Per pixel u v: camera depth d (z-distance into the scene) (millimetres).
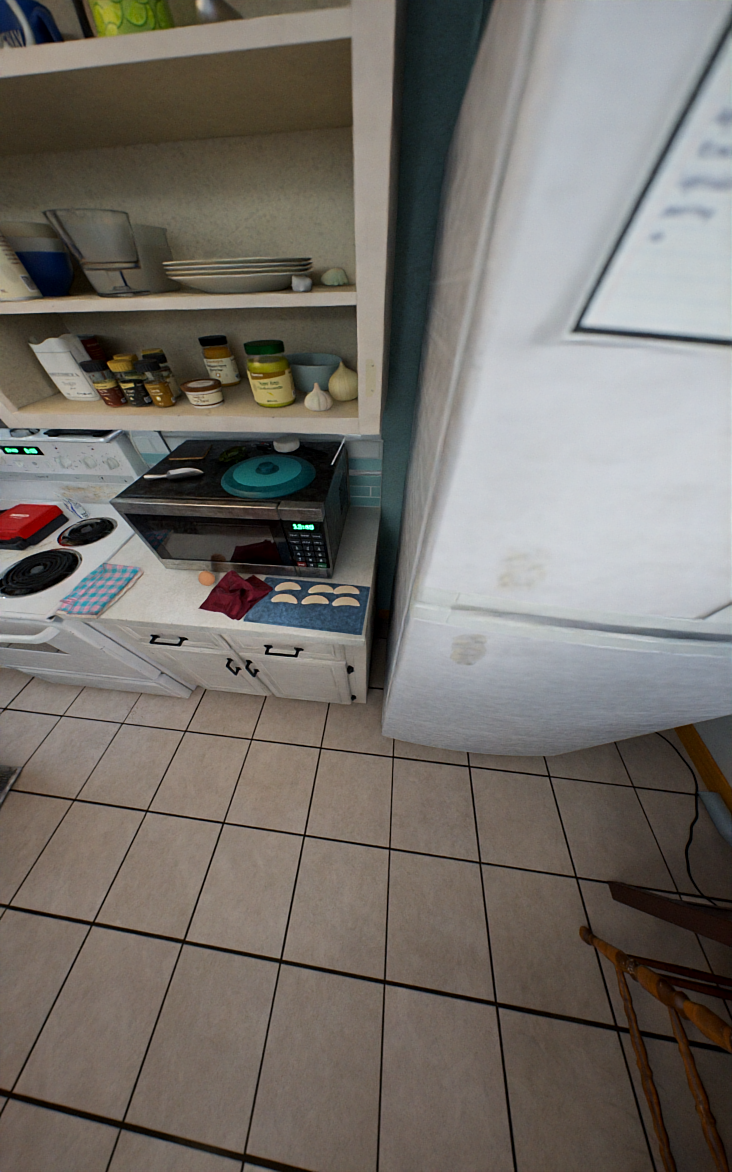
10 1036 854
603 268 147
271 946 955
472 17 429
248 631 778
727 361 166
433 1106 767
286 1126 754
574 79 115
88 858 1111
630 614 355
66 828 1173
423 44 448
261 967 927
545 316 168
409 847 1109
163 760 1328
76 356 664
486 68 211
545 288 159
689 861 1063
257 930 979
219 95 401
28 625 882
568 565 309
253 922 991
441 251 427
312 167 544
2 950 964
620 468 223
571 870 1056
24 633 946
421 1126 750
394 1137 741
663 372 175
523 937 954
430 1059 812
